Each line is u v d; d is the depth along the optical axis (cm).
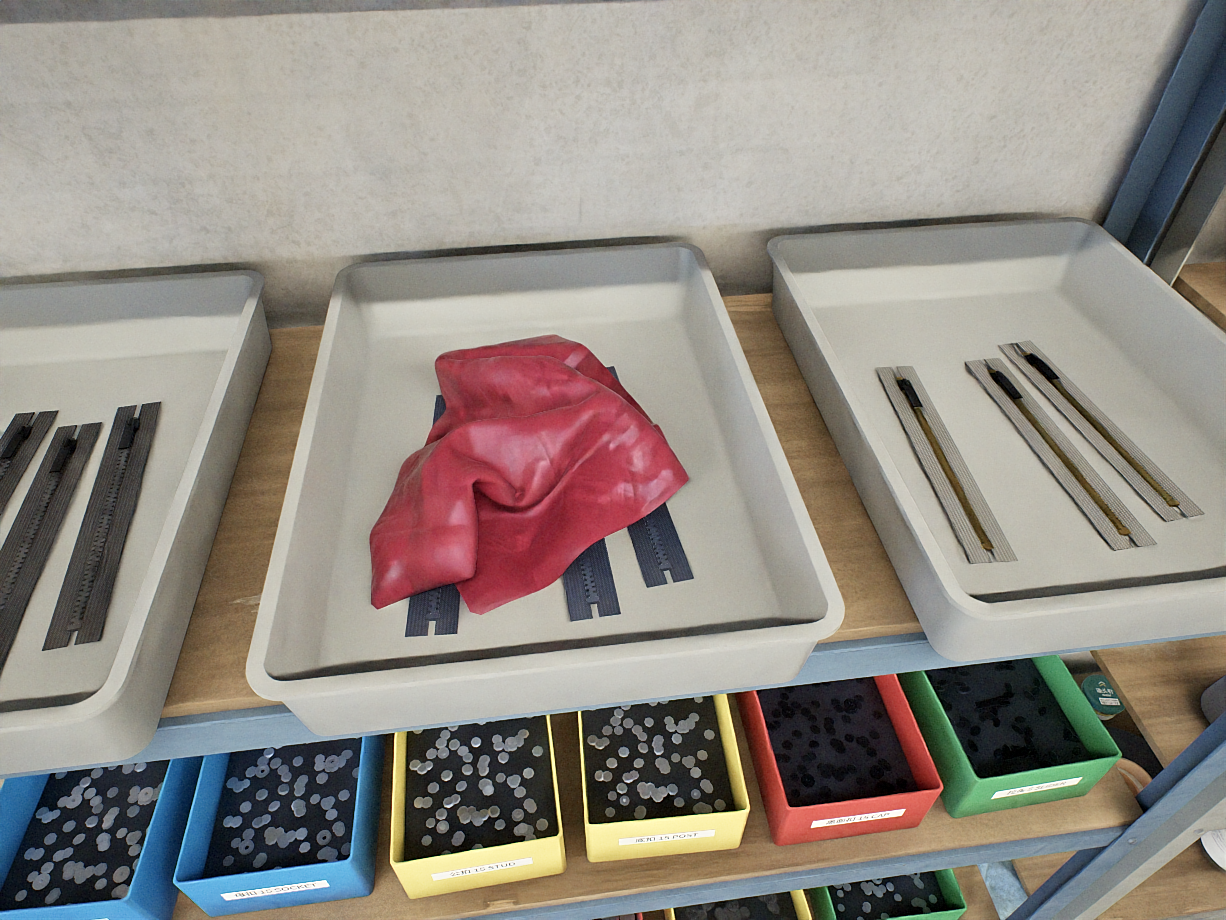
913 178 74.1
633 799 81.0
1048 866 119.4
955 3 63.9
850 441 57.9
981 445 62.0
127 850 77.4
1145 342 67.5
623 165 69.7
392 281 69.1
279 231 69.8
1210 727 74.8
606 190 71.0
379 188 68.3
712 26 62.8
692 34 63.0
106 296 66.7
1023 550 54.5
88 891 74.8
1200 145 70.2
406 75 62.4
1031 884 117.6
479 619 50.4
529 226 72.5
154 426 62.9
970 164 73.8
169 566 47.1
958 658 47.7
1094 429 62.8
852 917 110.4
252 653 40.9
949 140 71.9
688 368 68.9
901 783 81.4
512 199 70.5
